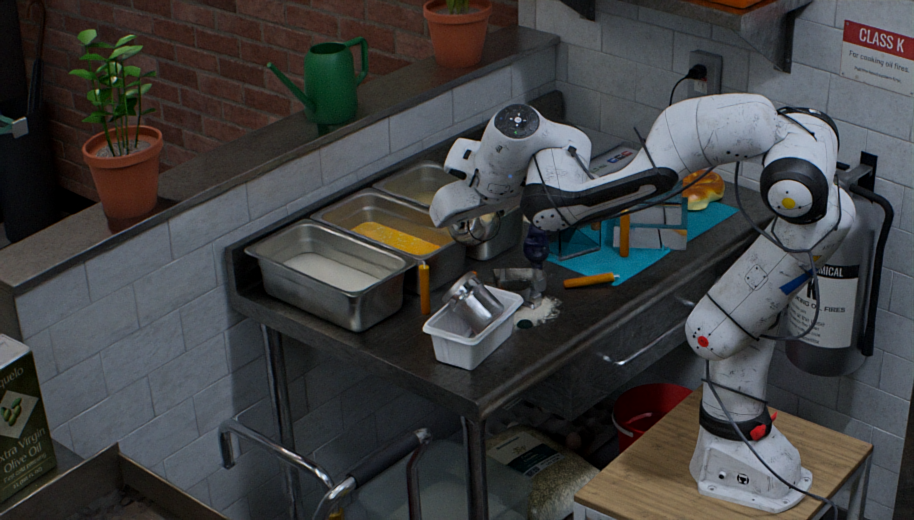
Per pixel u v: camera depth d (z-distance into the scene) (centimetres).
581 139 234.7
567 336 276.3
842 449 279.1
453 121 326.3
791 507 263.9
